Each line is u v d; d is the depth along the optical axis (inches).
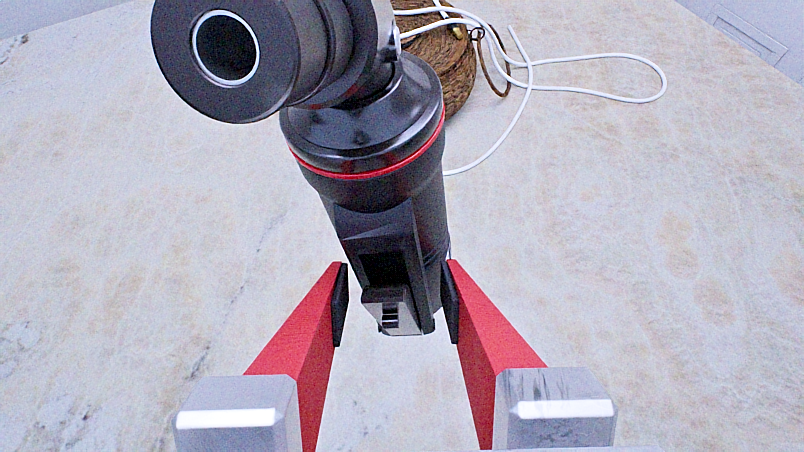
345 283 5.94
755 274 20.05
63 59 27.43
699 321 18.97
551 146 23.84
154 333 18.79
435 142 4.52
